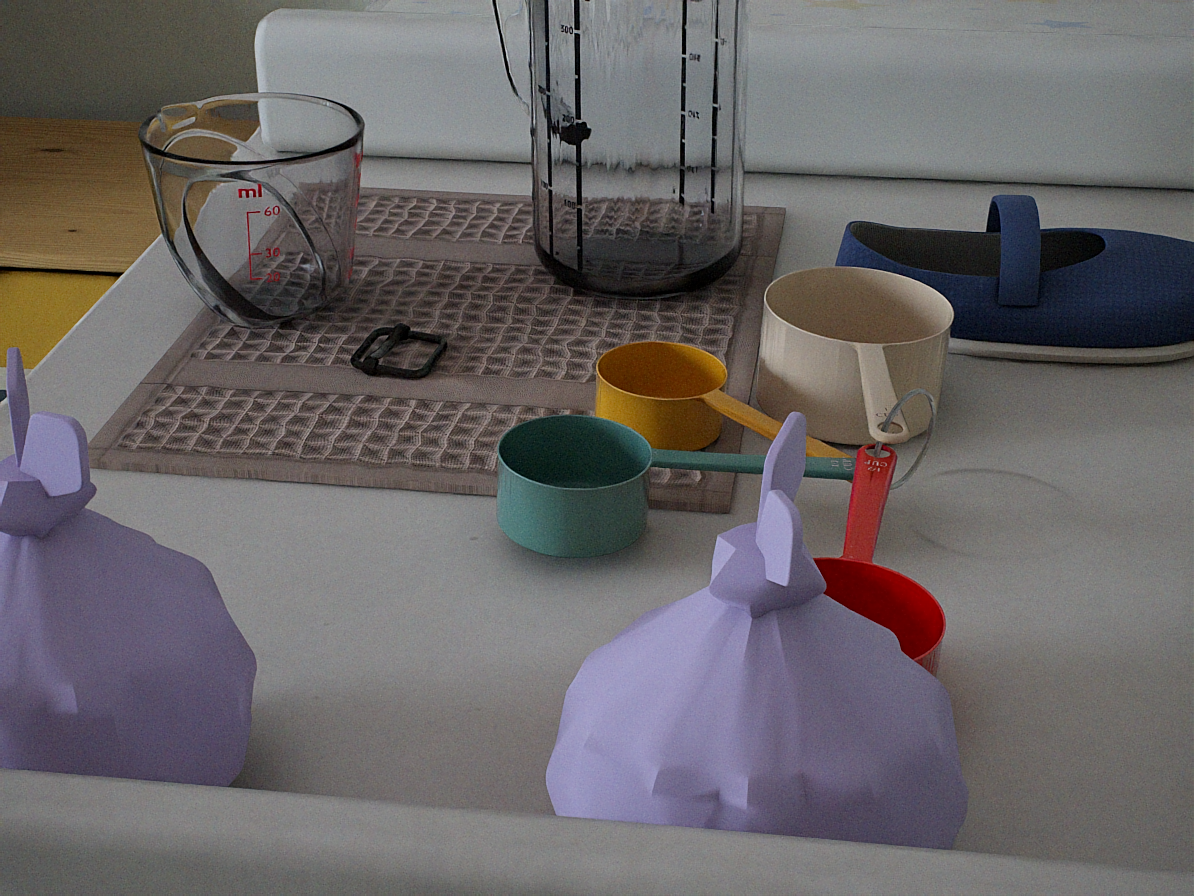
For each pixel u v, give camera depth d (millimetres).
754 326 677
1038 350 651
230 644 426
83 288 1973
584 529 526
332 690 486
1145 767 455
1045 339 650
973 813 440
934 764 379
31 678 396
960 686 485
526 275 720
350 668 494
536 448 559
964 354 660
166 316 696
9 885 339
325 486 581
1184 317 647
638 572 535
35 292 1984
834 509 566
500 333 673
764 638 375
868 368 566
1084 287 646
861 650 383
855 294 639
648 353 614
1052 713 475
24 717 395
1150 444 602
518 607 520
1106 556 541
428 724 472
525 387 633
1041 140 795
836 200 798
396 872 325
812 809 368
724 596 375
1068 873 317
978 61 786
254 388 635
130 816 333
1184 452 597
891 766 374
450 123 829
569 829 328
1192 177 794
